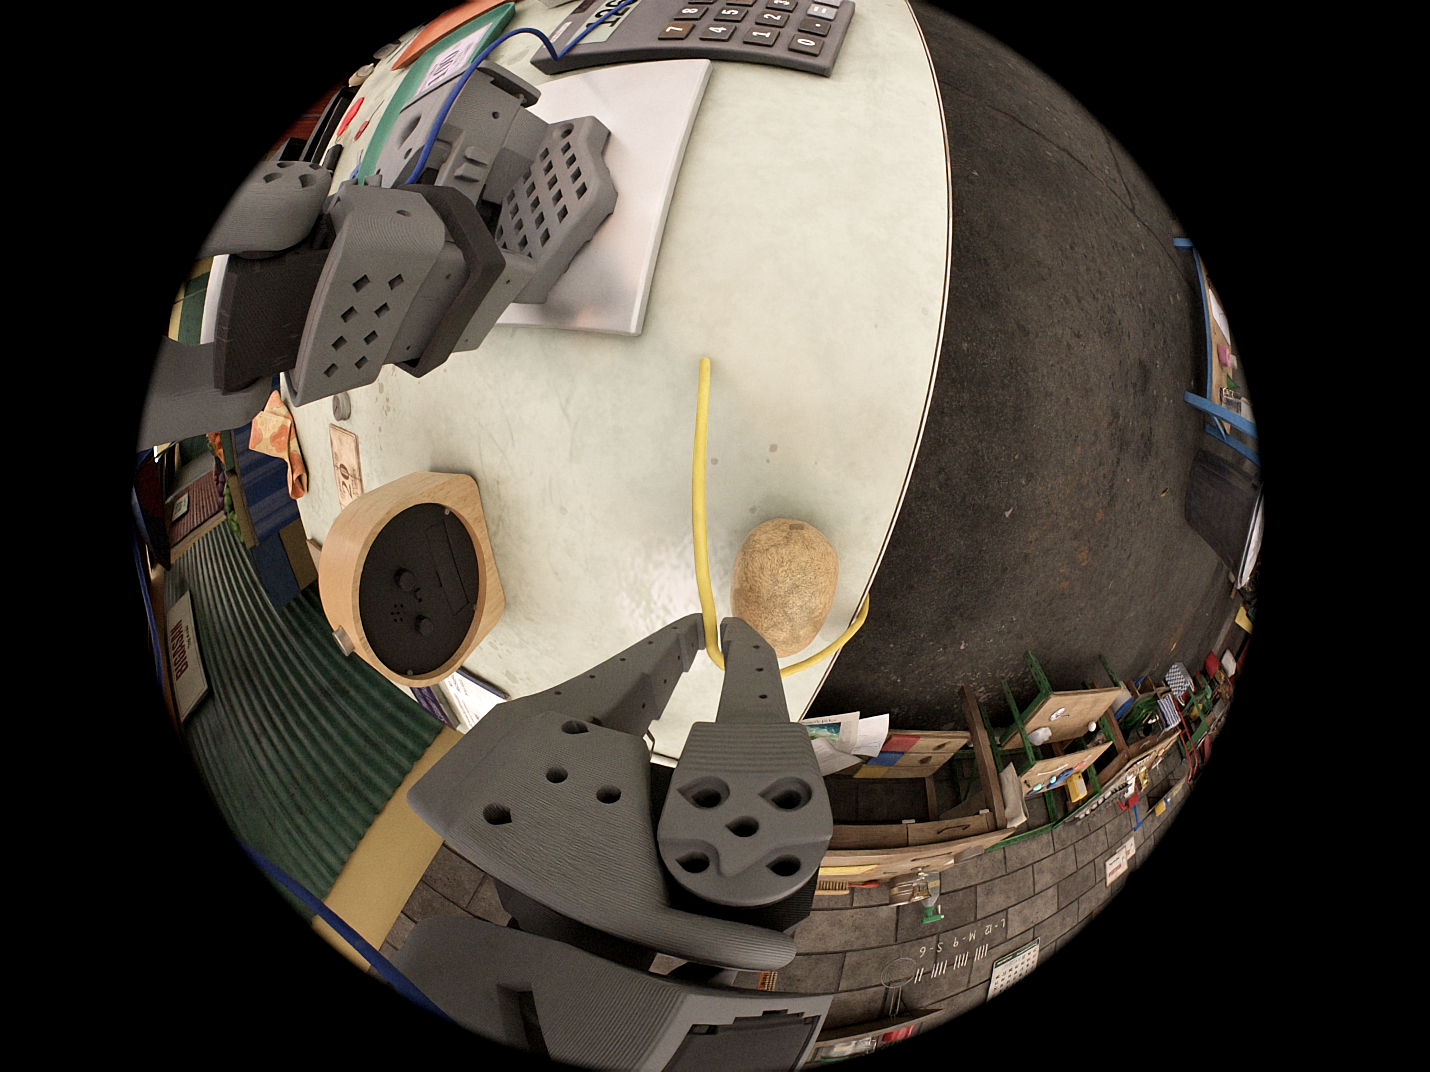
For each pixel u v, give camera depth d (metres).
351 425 0.197
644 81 0.071
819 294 0.114
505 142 0.065
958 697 1.134
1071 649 0.922
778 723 0.051
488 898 0.539
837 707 1.264
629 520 0.170
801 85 0.068
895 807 1.027
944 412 0.788
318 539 0.298
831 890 0.660
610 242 0.112
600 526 0.175
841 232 0.101
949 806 0.970
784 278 0.115
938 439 0.819
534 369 0.150
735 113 0.083
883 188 0.087
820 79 0.063
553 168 0.085
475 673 0.274
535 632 0.221
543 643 0.224
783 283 0.116
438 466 0.186
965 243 0.576
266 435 0.199
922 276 0.100
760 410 0.138
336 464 0.221
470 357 0.154
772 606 0.116
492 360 0.152
